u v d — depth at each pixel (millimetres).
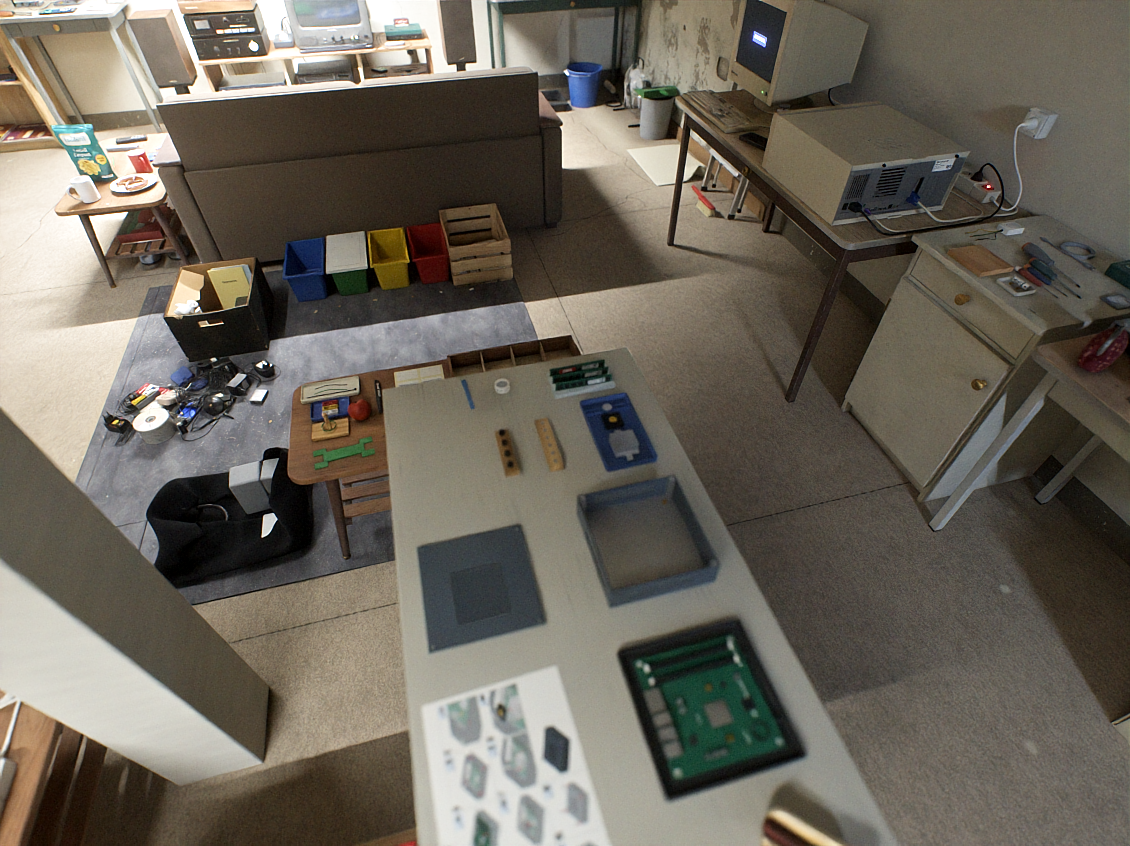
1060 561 1896
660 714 850
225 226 2894
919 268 1869
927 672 1655
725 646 930
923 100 2293
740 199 3630
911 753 1514
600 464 1208
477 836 772
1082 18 1727
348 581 1856
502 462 1195
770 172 2176
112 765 1501
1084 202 1812
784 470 2159
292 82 4135
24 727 1145
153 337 2705
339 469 1589
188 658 1234
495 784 813
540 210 3258
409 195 3017
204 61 3814
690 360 2589
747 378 2507
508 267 2978
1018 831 1398
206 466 2174
